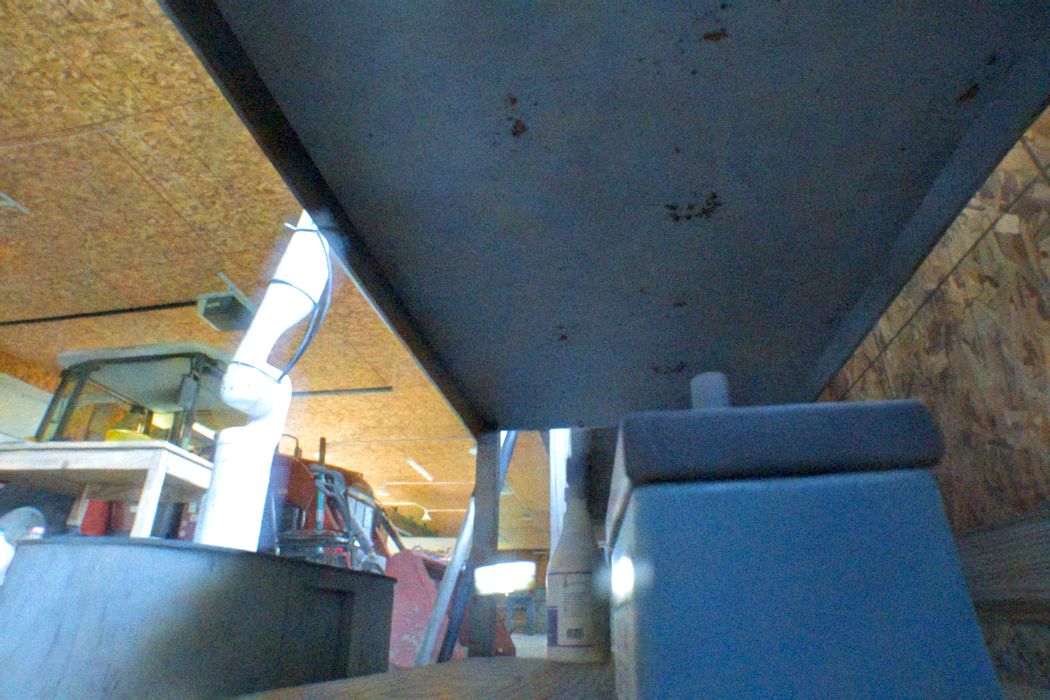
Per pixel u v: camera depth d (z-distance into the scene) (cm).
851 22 30.9
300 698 28.9
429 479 880.0
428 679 43.4
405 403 628.2
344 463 864.4
